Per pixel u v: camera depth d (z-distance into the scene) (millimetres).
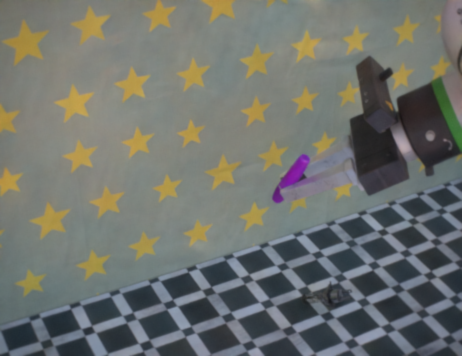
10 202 1223
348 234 1544
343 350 1287
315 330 1327
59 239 1302
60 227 1291
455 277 1433
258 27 1273
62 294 1362
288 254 1495
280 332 1324
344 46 1373
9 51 1098
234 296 1400
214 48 1255
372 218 1587
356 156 1031
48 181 1237
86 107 1203
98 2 1125
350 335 1315
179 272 1454
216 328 1333
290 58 1333
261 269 1460
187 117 1298
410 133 983
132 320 1349
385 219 1584
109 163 1273
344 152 1073
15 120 1157
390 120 947
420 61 1474
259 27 1273
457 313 1353
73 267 1344
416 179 1637
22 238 1267
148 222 1370
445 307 1366
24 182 1217
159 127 1283
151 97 1248
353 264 1469
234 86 1310
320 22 1323
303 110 1403
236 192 1427
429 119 973
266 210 1483
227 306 1378
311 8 1300
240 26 1256
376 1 1355
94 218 1313
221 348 1294
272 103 1364
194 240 1439
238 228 1473
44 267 1316
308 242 1525
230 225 1460
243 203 1448
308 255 1492
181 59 1238
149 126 1273
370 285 1420
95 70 1178
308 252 1500
